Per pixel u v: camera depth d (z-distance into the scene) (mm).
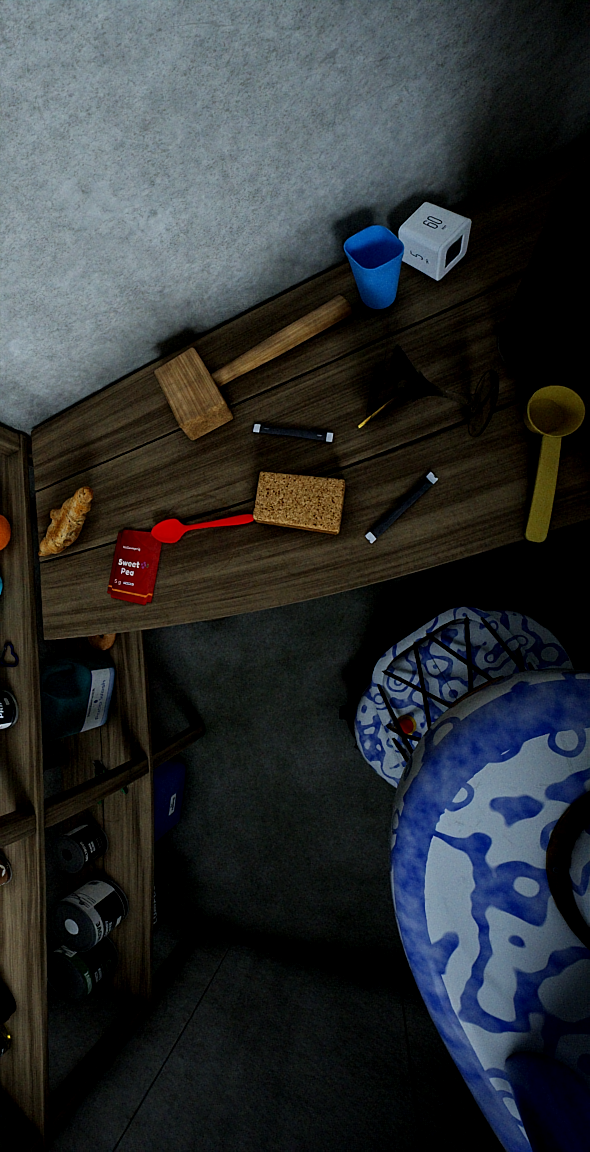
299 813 754
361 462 367
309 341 432
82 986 540
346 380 387
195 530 517
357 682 775
